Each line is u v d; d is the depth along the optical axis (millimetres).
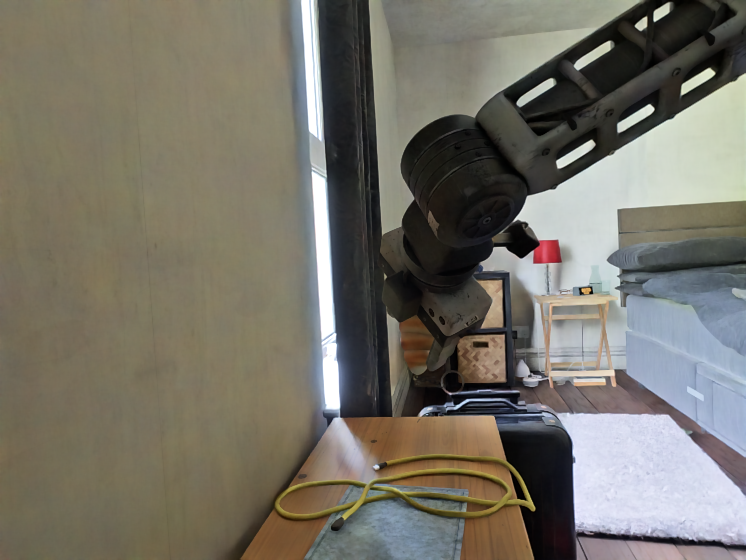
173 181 659
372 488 852
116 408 527
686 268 3115
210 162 766
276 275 1036
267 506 929
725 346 2207
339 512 789
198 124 734
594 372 3513
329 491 870
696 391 2473
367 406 1254
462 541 701
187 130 701
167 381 624
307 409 1210
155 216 614
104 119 530
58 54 470
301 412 1161
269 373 971
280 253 1067
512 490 839
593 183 3887
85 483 478
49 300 446
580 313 3950
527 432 1228
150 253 601
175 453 634
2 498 391
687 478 1997
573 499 1225
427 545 688
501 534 712
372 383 1259
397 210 3701
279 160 1089
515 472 912
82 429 478
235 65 877
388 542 700
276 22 1113
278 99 1102
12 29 420
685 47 333
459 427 1147
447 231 377
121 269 546
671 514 1713
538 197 3943
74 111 487
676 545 1646
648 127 376
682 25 348
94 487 490
